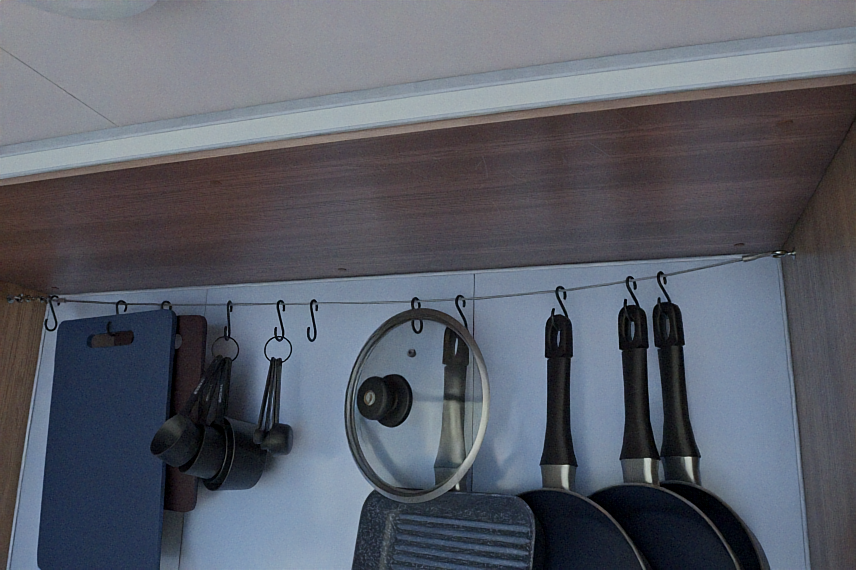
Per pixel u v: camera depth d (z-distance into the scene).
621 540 0.681
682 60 0.475
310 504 0.892
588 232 0.758
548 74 0.501
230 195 0.681
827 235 0.597
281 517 0.899
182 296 1.037
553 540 0.744
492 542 0.735
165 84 0.543
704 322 0.810
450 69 0.515
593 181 0.626
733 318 0.802
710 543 0.654
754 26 0.452
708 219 0.709
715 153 0.564
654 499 0.694
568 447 0.721
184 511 0.861
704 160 0.577
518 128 0.534
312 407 0.927
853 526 0.553
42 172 0.652
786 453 0.748
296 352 0.956
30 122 0.607
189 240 0.821
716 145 0.550
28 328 1.070
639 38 0.470
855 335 0.531
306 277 0.967
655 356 0.816
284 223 0.756
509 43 0.481
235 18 0.461
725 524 0.690
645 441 0.700
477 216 0.720
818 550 0.674
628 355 0.741
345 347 0.936
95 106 0.579
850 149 0.517
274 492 0.911
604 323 0.844
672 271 0.837
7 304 1.035
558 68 0.500
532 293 0.802
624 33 0.466
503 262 0.874
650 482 0.687
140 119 0.600
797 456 0.741
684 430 0.708
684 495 0.715
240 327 0.993
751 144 0.546
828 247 0.596
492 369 0.870
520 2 0.438
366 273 0.939
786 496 0.737
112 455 0.902
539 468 0.821
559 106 0.513
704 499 0.699
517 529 0.718
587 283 0.863
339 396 0.920
